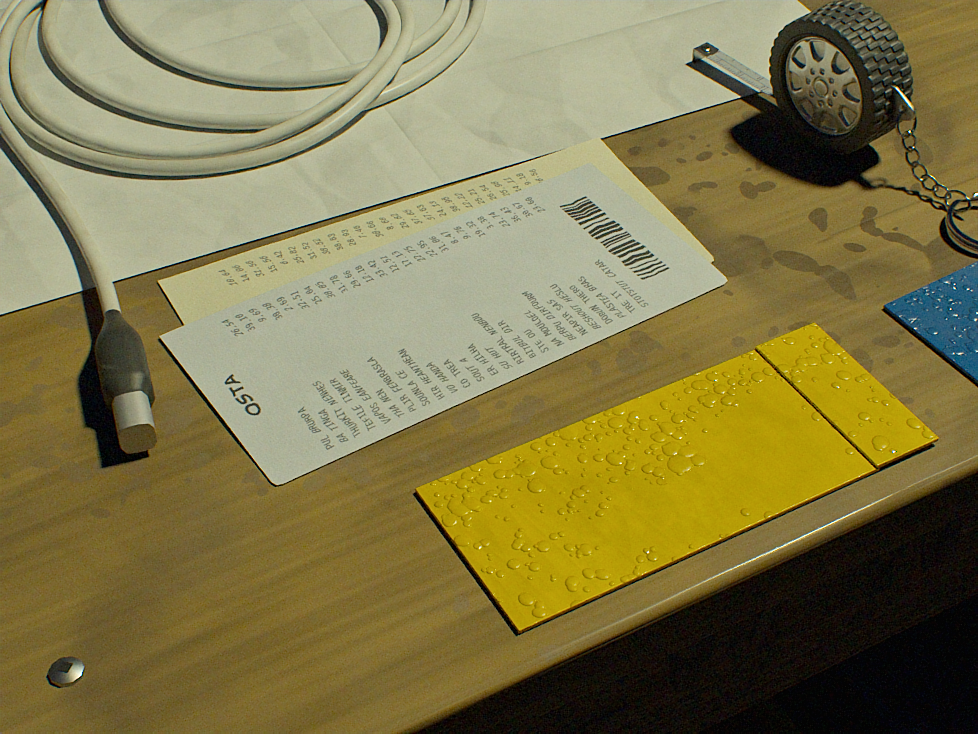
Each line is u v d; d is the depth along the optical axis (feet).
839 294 1.539
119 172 1.687
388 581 1.298
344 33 1.871
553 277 1.556
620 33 1.863
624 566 1.299
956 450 1.392
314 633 1.262
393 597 1.287
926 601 1.692
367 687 1.226
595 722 1.512
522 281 1.552
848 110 1.650
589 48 1.842
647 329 1.507
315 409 1.433
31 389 1.461
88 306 1.541
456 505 1.348
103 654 1.251
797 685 3.097
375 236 1.607
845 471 1.370
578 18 1.887
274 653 1.249
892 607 1.664
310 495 1.365
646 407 1.427
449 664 1.240
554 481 1.366
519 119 1.745
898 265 1.568
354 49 1.847
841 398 1.427
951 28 1.866
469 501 1.351
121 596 1.291
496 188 1.660
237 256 1.587
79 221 1.604
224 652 1.251
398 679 1.230
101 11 1.913
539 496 1.354
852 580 1.596
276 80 1.782
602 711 1.510
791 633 1.596
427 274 1.562
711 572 1.300
